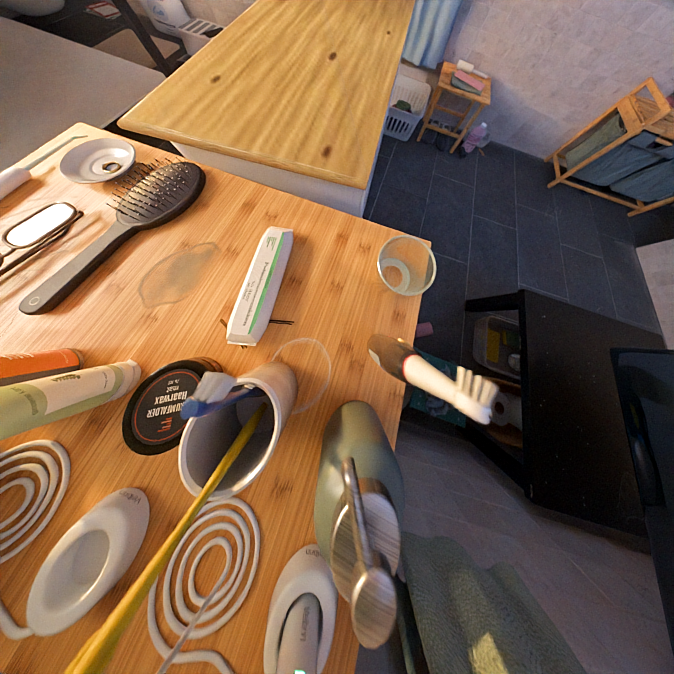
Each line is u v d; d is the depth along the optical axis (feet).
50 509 0.627
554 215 5.306
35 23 5.011
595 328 2.592
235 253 1.025
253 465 0.565
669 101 4.198
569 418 2.117
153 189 1.019
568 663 0.703
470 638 0.696
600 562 1.537
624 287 4.725
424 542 0.983
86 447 0.688
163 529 0.646
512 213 5.087
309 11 1.889
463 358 3.511
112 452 0.693
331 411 0.835
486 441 2.473
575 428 2.089
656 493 1.197
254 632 0.599
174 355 0.824
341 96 1.466
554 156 5.860
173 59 5.304
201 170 1.137
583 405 2.192
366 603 0.327
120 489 0.656
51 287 0.810
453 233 4.541
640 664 0.980
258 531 0.671
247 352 0.868
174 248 0.987
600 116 4.866
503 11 3.921
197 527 0.659
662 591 1.085
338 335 0.952
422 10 3.970
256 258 0.945
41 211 0.901
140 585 0.324
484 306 3.321
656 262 4.843
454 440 2.945
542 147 5.935
